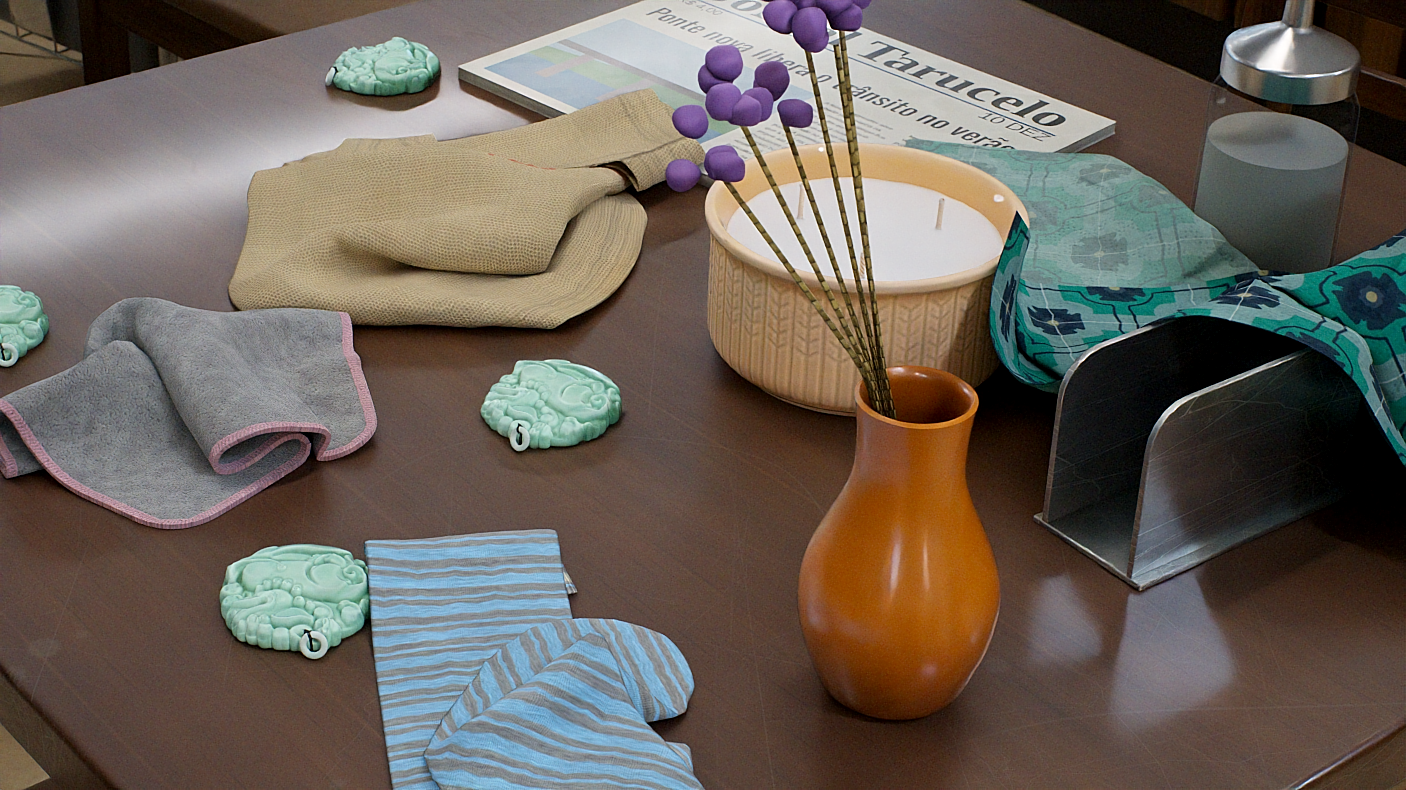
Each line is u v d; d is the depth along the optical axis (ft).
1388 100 5.394
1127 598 3.127
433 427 3.424
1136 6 11.093
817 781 2.794
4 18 9.979
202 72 4.449
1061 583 3.151
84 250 3.841
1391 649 3.052
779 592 3.112
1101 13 11.274
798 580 2.882
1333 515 3.312
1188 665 3.009
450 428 3.424
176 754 2.795
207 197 4.015
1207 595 3.139
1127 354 3.200
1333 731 2.907
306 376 3.482
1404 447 3.182
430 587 3.060
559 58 4.504
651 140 4.097
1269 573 3.187
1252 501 3.240
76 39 9.715
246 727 2.842
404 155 3.899
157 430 3.337
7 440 3.327
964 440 2.746
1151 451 3.052
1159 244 3.879
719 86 2.473
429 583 3.065
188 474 3.284
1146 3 11.041
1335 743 2.887
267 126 4.260
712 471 3.352
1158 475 3.083
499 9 4.759
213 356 3.338
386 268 3.794
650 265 3.865
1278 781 2.823
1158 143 4.330
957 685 2.862
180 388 3.314
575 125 4.185
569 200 3.816
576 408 3.410
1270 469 3.233
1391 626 3.095
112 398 3.312
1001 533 3.245
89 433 3.295
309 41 4.590
